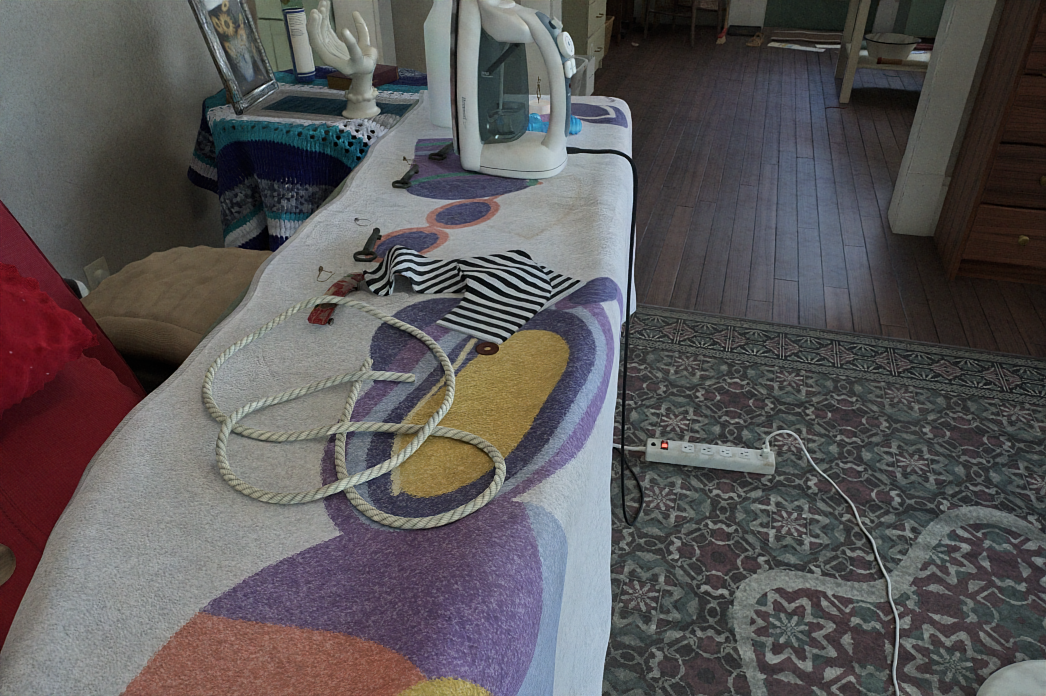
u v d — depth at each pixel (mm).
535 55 3071
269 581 482
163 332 1005
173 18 2023
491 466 567
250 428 599
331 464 574
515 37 989
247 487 543
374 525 521
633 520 1739
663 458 1889
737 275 2746
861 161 3735
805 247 2935
